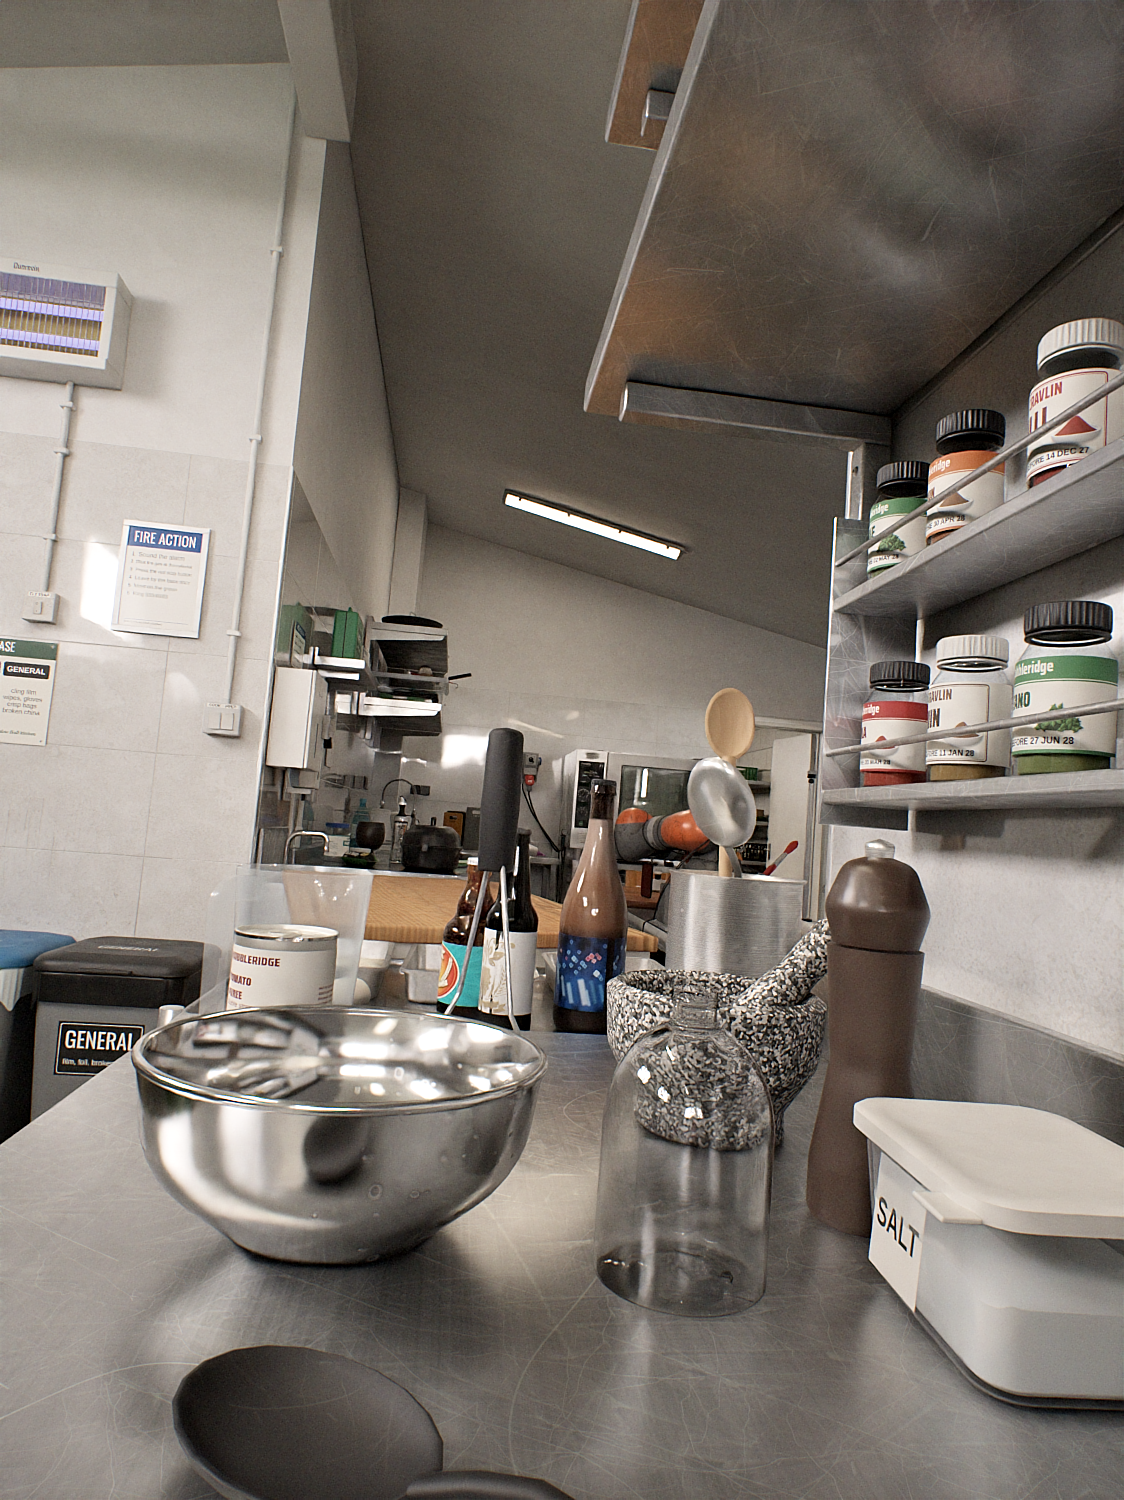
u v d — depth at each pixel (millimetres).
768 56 517
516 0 2580
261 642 2810
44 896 2678
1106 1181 389
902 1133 426
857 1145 509
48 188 2842
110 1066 706
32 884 2677
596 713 7499
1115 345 558
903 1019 518
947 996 714
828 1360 379
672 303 764
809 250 683
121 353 2791
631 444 5070
